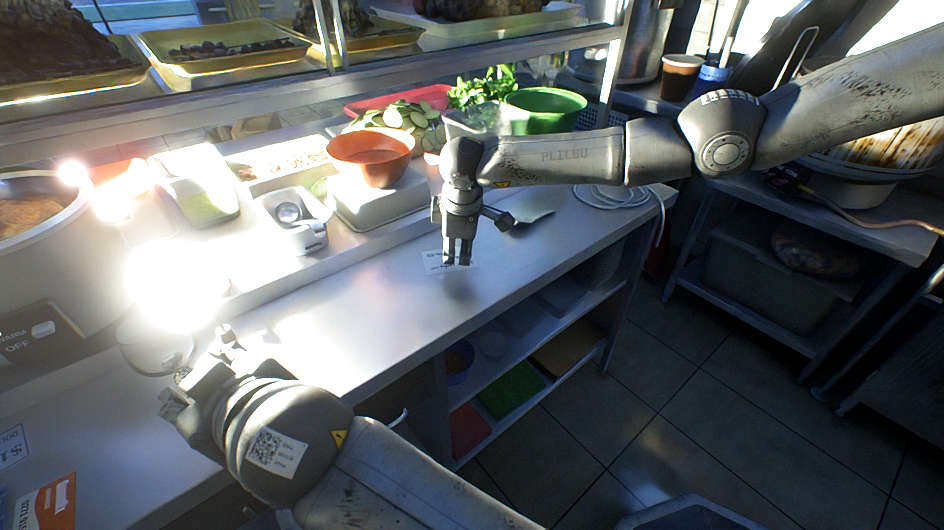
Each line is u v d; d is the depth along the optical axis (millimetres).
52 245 506
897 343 1237
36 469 489
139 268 646
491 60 765
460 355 977
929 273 1418
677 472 1252
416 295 731
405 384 666
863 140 1085
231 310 674
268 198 799
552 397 1450
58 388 563
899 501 1194
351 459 238
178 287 682
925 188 1341
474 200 597
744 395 1465
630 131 458
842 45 1353
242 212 866
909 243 1127
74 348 581
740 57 1587
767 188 1366
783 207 1296
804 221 1267
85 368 573
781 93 419
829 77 383
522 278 770
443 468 251
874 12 1268
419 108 1150
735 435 1347
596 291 1206
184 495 473
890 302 1537
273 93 554
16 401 538
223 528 551
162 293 671
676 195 1042
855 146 1101
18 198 608
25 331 505
